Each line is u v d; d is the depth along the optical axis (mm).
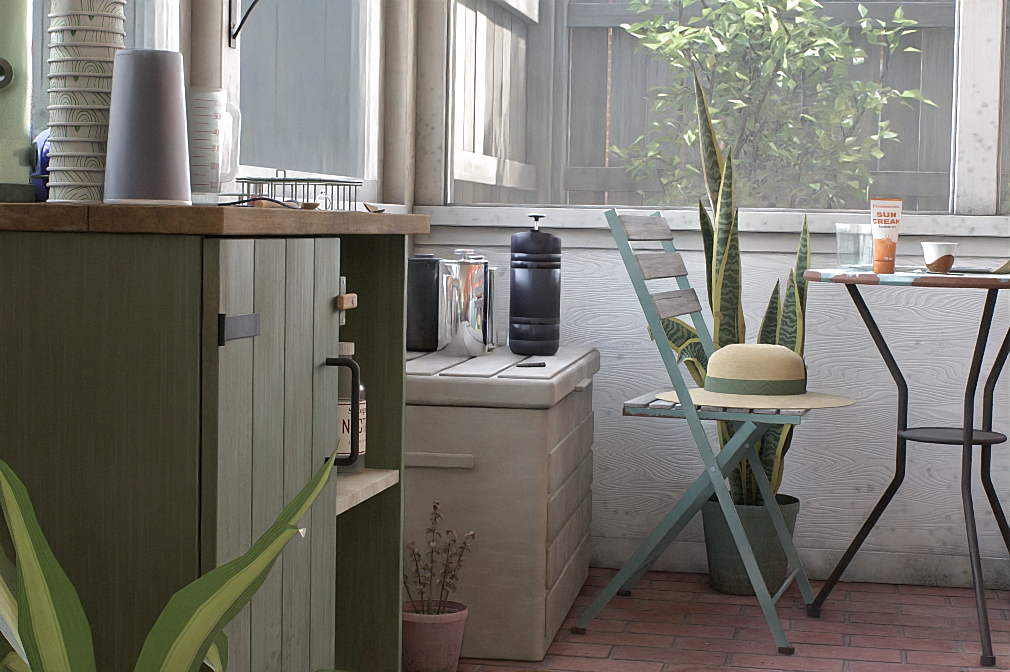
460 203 4114
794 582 3945
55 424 1774
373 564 2566
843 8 6195
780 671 3140
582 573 3768
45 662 1371
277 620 1946
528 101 6345
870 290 3924
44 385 1774
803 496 3980
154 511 1759
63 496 1777
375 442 2554
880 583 3956
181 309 1740
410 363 3365
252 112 3261
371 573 2567
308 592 2056
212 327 1738
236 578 1306
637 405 3356
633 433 4048
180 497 1752
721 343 3764
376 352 2546
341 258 2548
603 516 4073
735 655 3254
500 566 3168
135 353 1753
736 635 3426
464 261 3545
